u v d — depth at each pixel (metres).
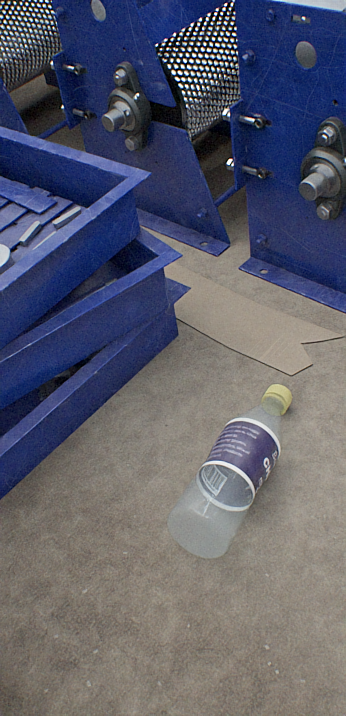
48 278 0.784
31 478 0.844
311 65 0.874
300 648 0.667
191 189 1.080
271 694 0.642
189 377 0.923
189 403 0.892
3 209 0.922
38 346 0.802
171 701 0.649
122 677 0.669
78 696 0.663
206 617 0.699
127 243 0.871
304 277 1.022
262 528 0.758
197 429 0.862
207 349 0.954
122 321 0.863
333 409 0.856
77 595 0.733
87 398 0.877
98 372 0.873
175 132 1.029
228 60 1.047
